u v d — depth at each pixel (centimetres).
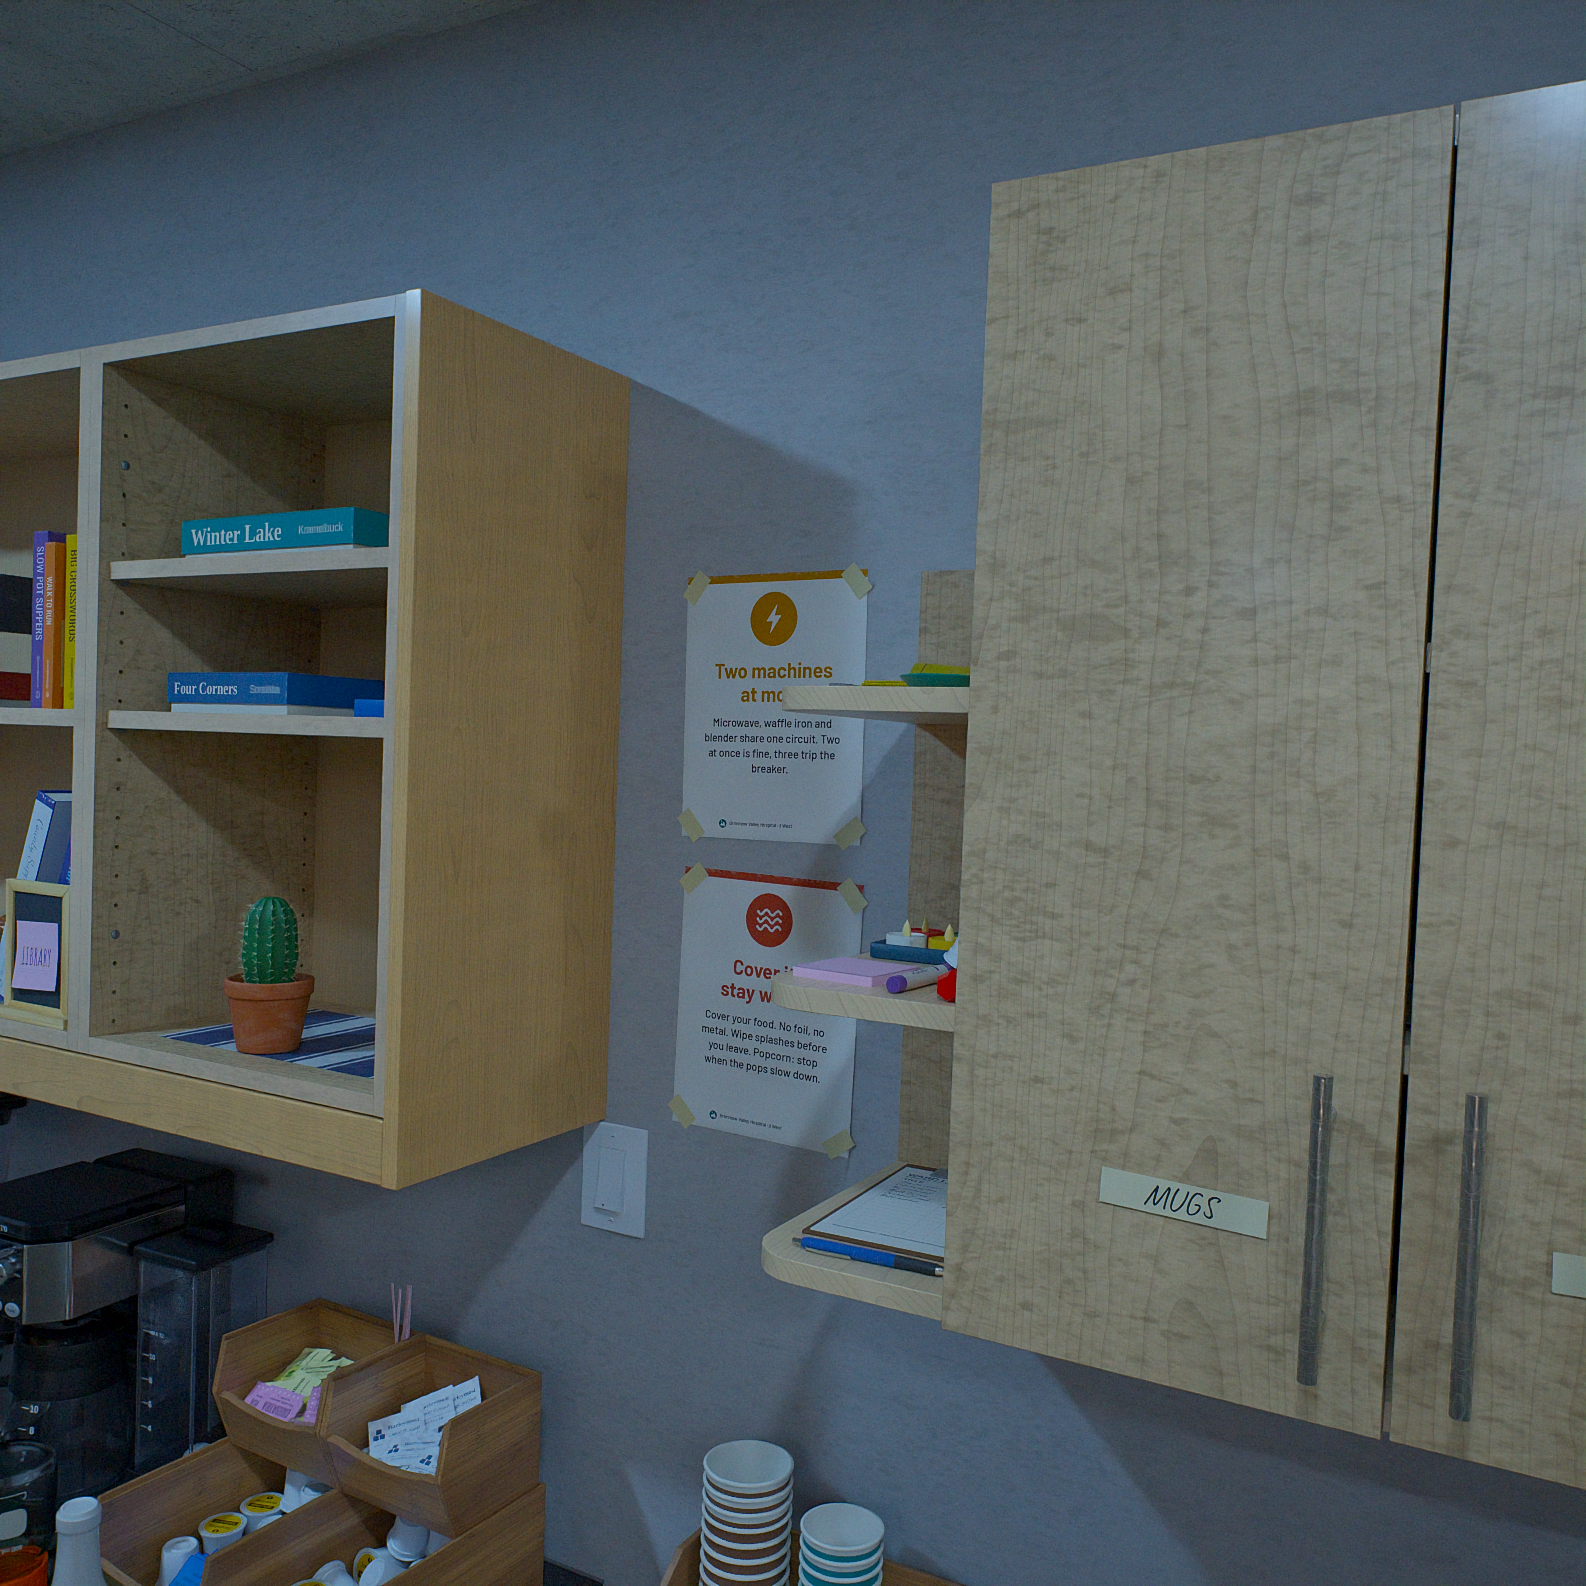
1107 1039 95.4
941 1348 138.0
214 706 149.7
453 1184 168.7
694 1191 151.9
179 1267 162.2
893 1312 140.5
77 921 152.7
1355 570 87.4
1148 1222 94.2
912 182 138.1
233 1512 160.3
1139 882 94.2
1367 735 87.2
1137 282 93.8
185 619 159.9
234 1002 145.6
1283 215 89.3
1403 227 85.9
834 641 142.7
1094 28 129.0
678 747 152.2
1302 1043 89.3
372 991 173.5
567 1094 151.1
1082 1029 96.3
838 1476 143.7
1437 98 115.2
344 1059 145.5
